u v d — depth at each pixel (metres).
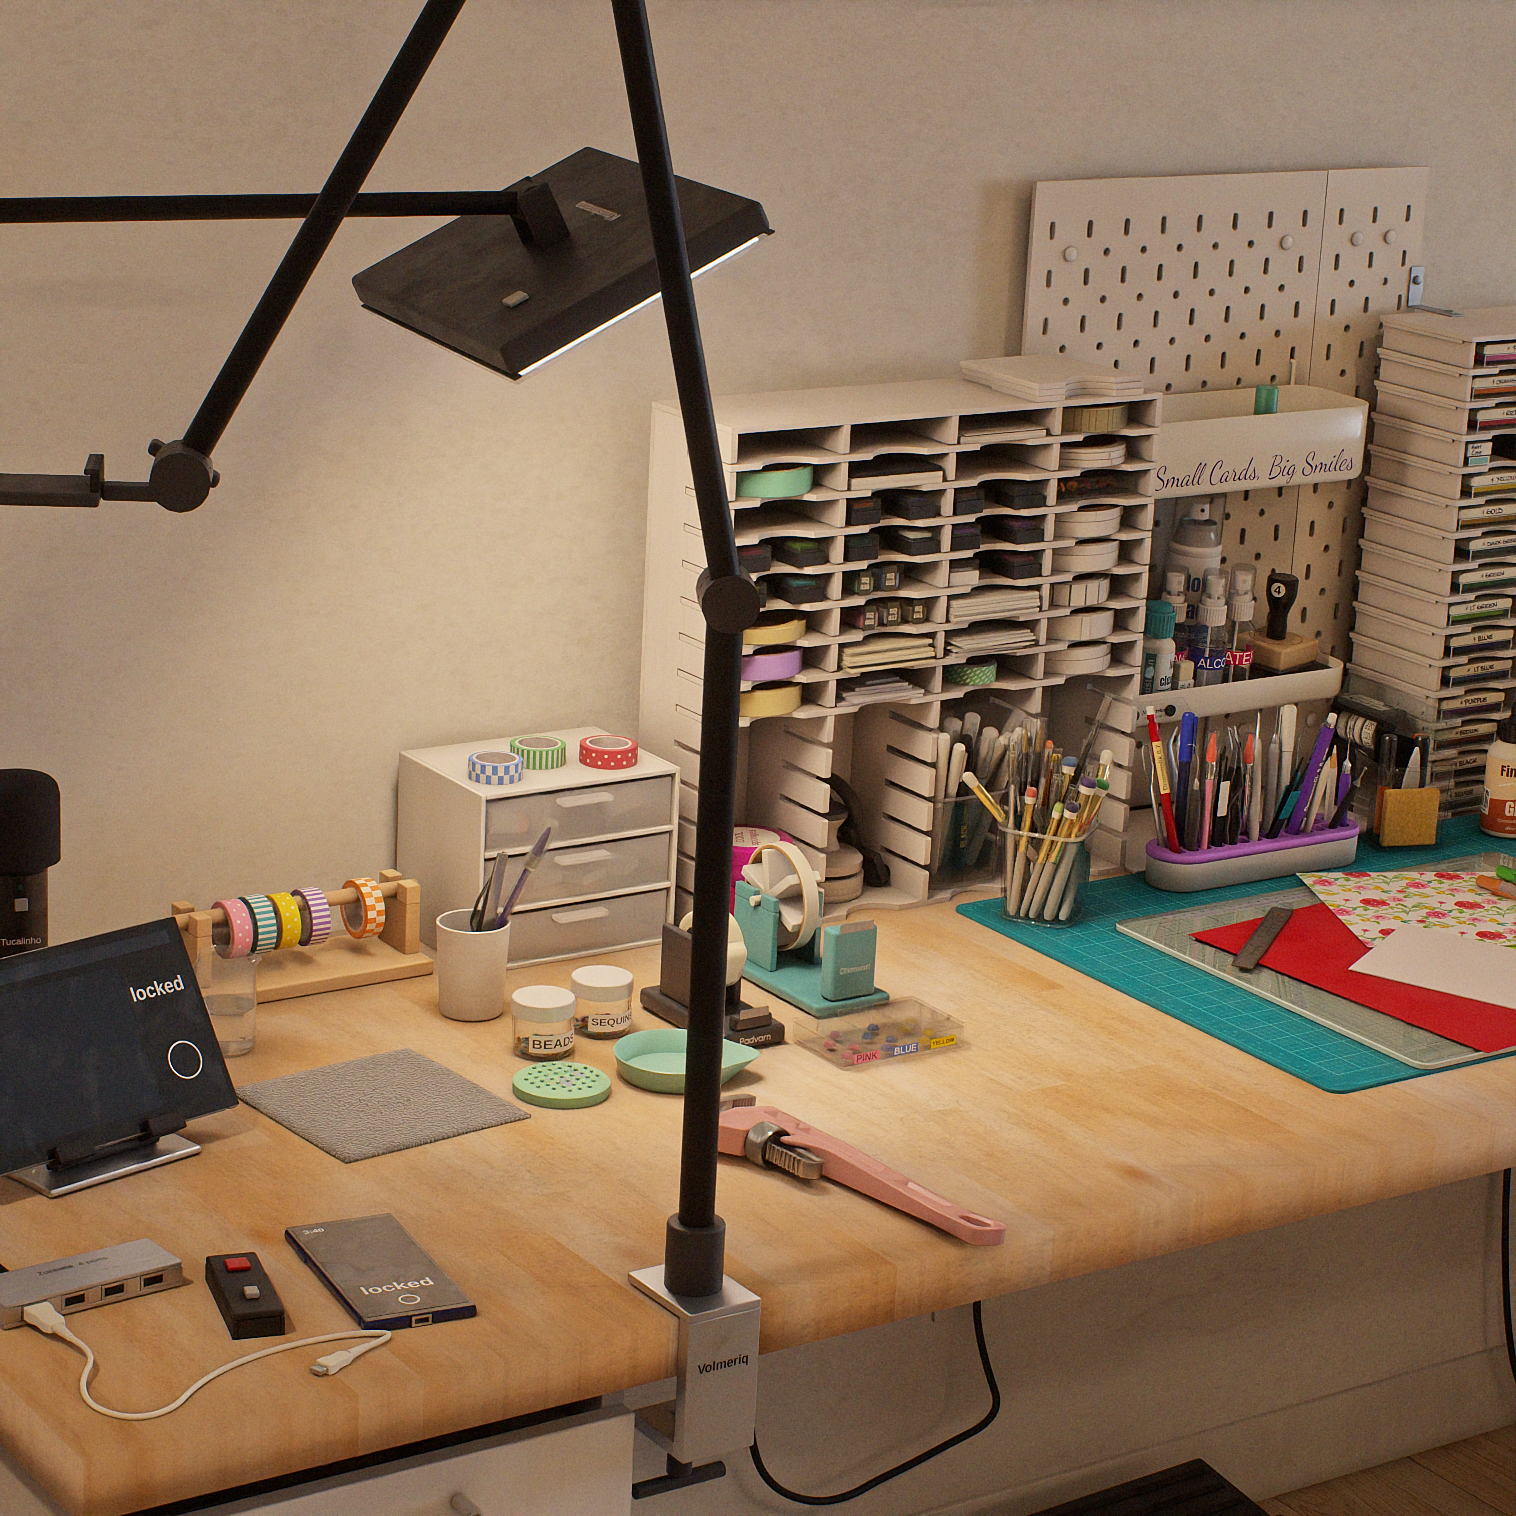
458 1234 2.296
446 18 1.984
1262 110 3.154
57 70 2.530
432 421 2.771
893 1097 2.557
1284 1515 3.584
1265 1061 2.659
